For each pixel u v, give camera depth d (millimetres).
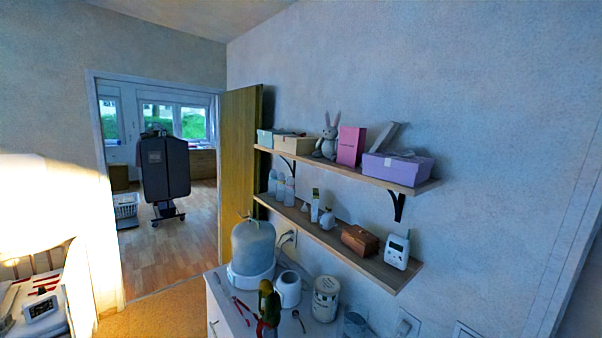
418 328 786
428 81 700
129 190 4505
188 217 3543
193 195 4491
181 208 3851
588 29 456
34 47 1261
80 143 1468
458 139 650
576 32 468
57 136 1393
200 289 2120
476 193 627
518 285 574
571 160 488
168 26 1638
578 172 482
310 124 1162
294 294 1011
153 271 2309
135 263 2408
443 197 695
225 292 1032
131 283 2130
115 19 1456
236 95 1596
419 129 734
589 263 1482
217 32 1686
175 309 1887
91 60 1422
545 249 530
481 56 593
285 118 1337
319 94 1090
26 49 1244
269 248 1482
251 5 1237
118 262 1773
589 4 452
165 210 3254
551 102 503
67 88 1378
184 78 1792
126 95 4527
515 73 545
